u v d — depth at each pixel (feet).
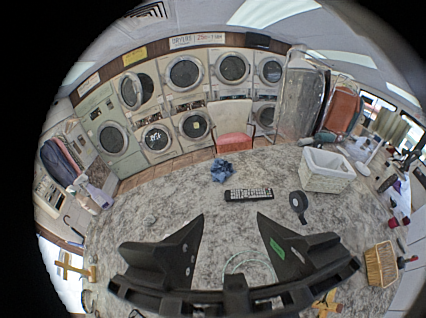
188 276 0.218
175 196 1.444
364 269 0.826
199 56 2.992
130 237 0.988
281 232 0.268
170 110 4.582
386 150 3.924
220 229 1.203
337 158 1.503
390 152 3.882
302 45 2.990
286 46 3.491
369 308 0.486
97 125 2.259
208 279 0.871
